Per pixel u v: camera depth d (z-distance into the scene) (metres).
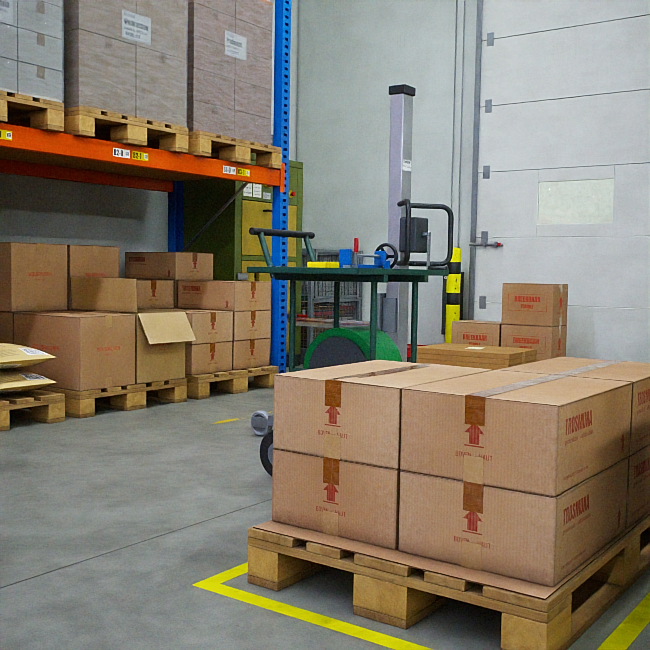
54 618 1.962
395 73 7.621
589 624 1.956
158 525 2.685
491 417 1.866
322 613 2.016
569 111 6.643
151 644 1.835
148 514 2.803
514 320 6.185
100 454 3.690
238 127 5.564
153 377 4.974
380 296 3.954
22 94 4.181
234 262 6.547
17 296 4.899
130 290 4.865
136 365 4.867
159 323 4.944
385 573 1.955
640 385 2.254
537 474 1.809
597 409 1.977
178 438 4.066
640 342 6.404
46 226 6.035
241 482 3.245
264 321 5.867
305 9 8.168
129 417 4.614
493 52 6.990
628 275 6.434
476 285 7.170
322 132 8.115
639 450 2.288
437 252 7.453
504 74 6.942
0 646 1.813
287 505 2.214
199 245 6.753
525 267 6.910
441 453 1.943
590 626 1.965
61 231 6.140
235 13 5.487
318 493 2.153
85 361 4.568
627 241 6.428
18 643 1.829
